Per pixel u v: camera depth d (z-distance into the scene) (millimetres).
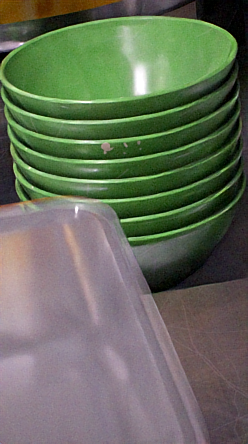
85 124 582
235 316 496
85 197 605
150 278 634
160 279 638
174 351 479
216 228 628
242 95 888
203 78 587
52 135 597
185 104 590
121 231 607
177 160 596
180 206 610
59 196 609
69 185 602
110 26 679
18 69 646
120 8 729
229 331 487
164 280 640
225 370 464
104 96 675
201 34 658
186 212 608
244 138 822
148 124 582
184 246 619
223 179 622
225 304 505
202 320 496
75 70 674
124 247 610
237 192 640
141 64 677
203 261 651
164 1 745
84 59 676
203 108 595
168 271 633
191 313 502
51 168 605
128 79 677
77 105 579
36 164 613
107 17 727
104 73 678
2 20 711
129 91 676
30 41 660
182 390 456
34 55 660
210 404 446
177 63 668
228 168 620
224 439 428
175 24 669
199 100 590
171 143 592
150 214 607
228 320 494
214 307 504
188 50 664
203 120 595
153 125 584
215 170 618
